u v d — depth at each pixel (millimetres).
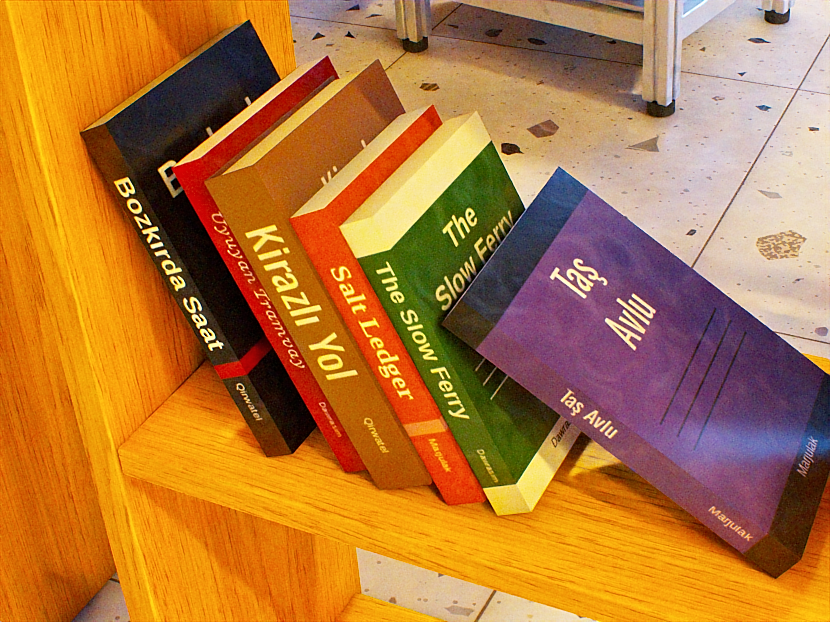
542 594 718
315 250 704
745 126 1944
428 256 709
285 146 709
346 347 727
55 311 773
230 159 727
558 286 725
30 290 1114
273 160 700
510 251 724
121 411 818
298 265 711
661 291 762
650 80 1955
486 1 2069
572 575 712
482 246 747
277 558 1032
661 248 786
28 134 706
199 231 762
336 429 774
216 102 787
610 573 711
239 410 793
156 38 774
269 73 826
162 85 756
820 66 2087
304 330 734
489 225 755
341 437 775
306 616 1096
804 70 2078
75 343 780
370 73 773
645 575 708
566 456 788
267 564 1020
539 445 756
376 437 753
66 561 1231
